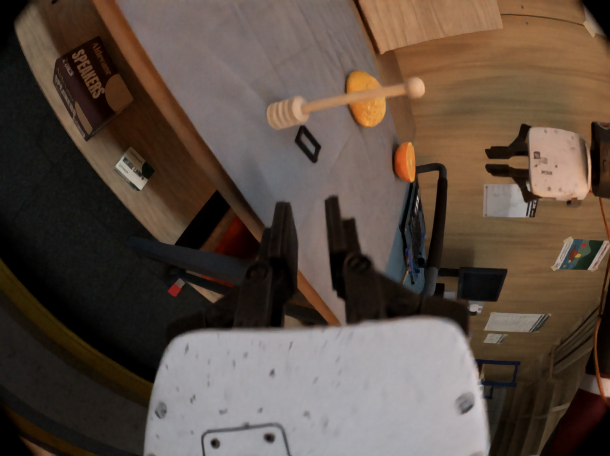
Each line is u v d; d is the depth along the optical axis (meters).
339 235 0.108
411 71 0.550
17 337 0.275
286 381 0.059
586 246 0.575
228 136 0.154
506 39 0.352
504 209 0.712
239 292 0.095
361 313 0.082
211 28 0.131
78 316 0.644
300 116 0.171
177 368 0.065
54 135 0.551
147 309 0.899
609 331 0.144
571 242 0.616
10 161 0.408
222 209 1.230
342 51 0.284
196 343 0.072
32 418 0.321
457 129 0.610
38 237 0.531
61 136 0.577
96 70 0.382
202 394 0.057
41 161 0.522
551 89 0.364
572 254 0.643
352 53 0.309
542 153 0.238
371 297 0.086
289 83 0.201
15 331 0.274
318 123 0.239
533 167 0.252
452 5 0.311
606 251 0.510
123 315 0.807
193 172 0.781
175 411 0.053
